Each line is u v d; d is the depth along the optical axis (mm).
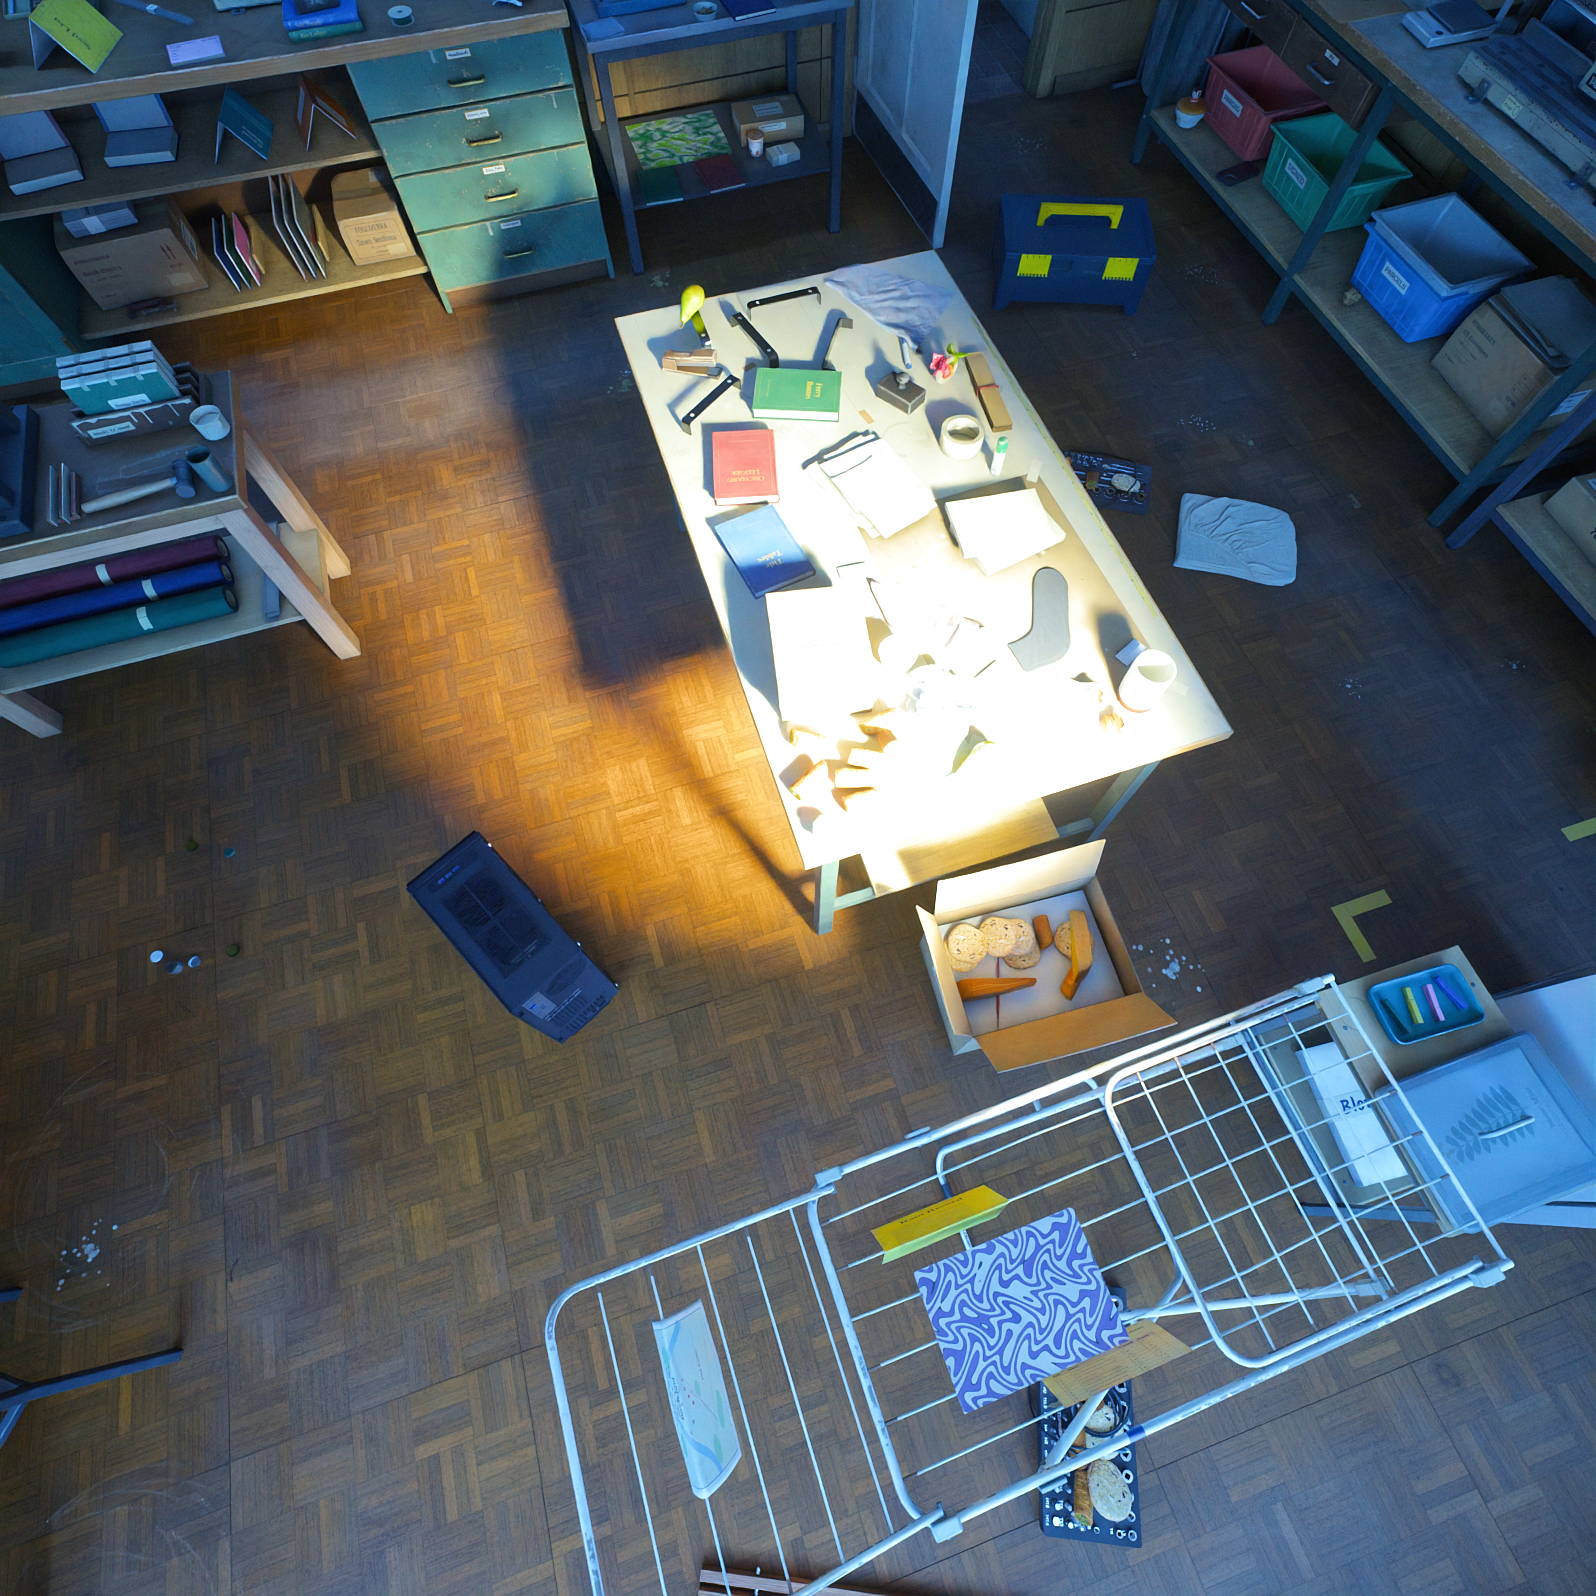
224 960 2322
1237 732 2594
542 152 3015
